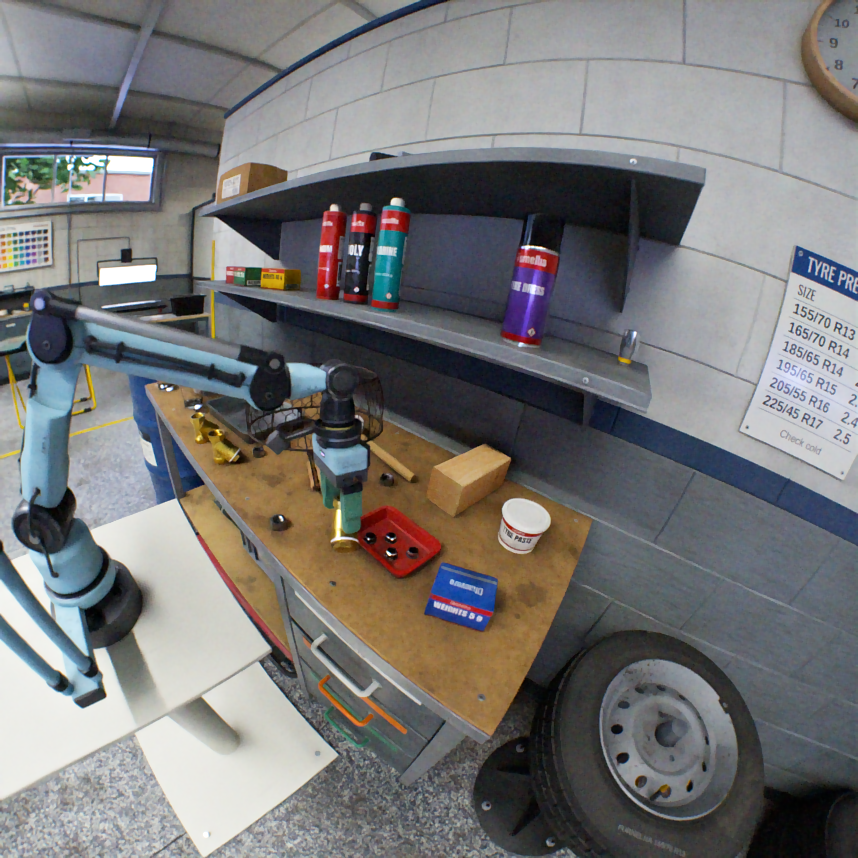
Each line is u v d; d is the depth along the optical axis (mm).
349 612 461
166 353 294
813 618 400
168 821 405
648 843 196
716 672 460
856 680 289
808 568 416
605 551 758
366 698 558
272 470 761
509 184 460
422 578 546
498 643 439
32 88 1226
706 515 580
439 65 647
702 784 272
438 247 837
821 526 394
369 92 802
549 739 407
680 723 365
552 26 446
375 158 510
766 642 485
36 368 227
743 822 170
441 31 597
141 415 1328
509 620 480
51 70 1143
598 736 391
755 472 494
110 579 340
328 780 680
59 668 242
